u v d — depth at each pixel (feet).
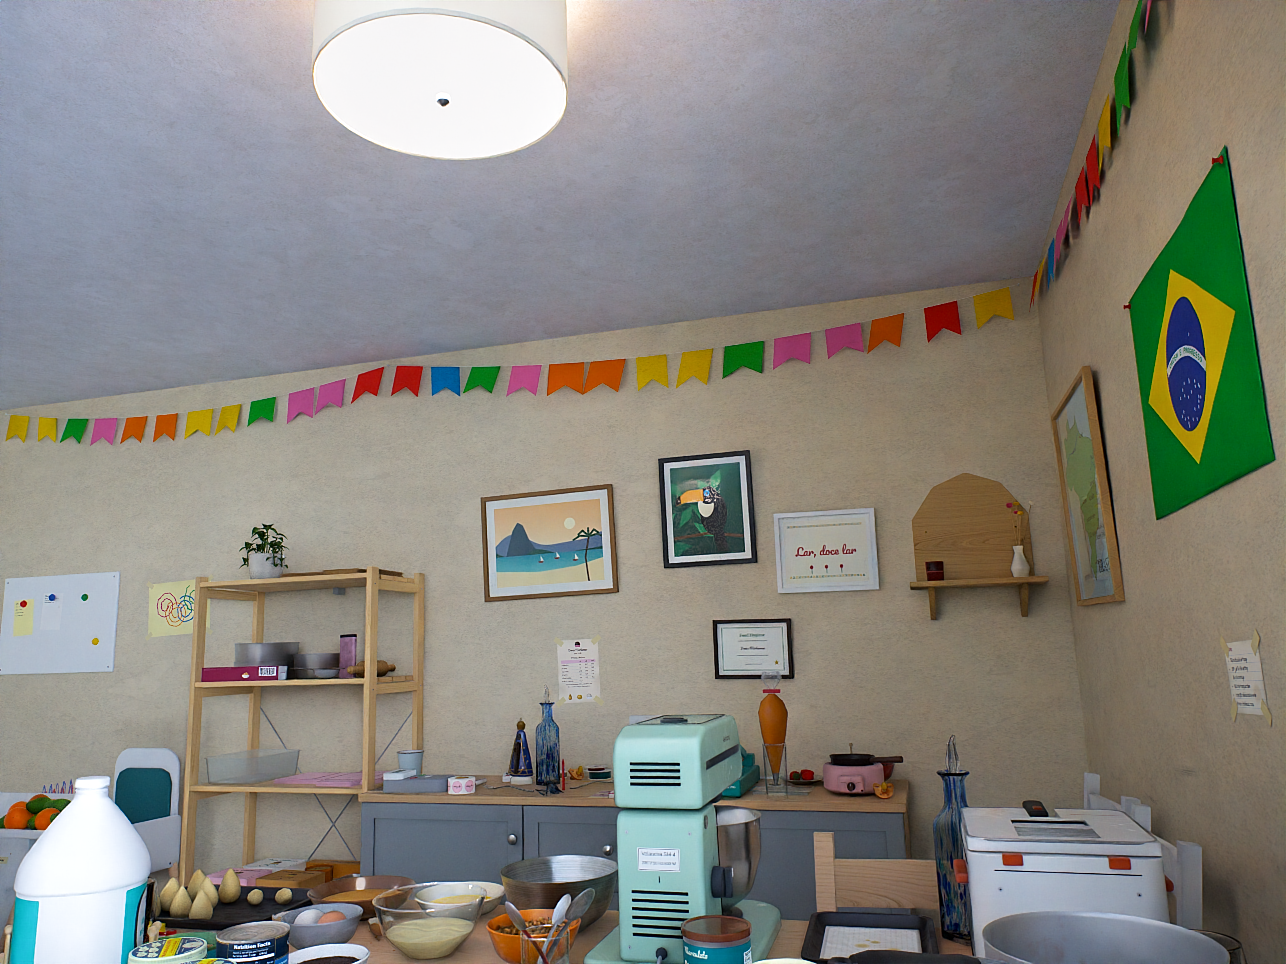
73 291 9.361
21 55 5.735
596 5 5.439
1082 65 6.142
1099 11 5.617
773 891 8.048
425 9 4.304
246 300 9.723
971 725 9.160
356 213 7.893
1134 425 5.999
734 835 4.673
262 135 6.683
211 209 7.751
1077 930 3.057
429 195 7.622
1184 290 4.730
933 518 9.541
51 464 13.134
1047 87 6.376
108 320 10.173
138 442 12.745
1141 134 5.298
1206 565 4.756
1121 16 5.517
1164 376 5.193
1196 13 4.248
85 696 12.319
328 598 11.490
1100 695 7.909
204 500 12.269
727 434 10.352
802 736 9.605
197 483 12.346
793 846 8.060
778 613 9.876
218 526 12.138
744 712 9.813
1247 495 4.101
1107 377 6.663
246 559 11.145
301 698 11.375
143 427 12.705
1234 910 4.756
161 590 12.233
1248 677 4.264
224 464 12.269
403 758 9.798
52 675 12.532
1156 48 4.888
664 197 7.770
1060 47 5.949
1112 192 6.079
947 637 9.353
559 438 10.934
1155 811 6.281
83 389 12.677
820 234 8.554
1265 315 3.740
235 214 7.850
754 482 10.177
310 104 6.327
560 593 10.557
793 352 10.197
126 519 12.593
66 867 3.887
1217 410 4.363
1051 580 9.161
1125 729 7.021
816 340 10.230
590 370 10.887
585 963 4.240
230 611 11.874
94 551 12.664
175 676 11.958
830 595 9.750
